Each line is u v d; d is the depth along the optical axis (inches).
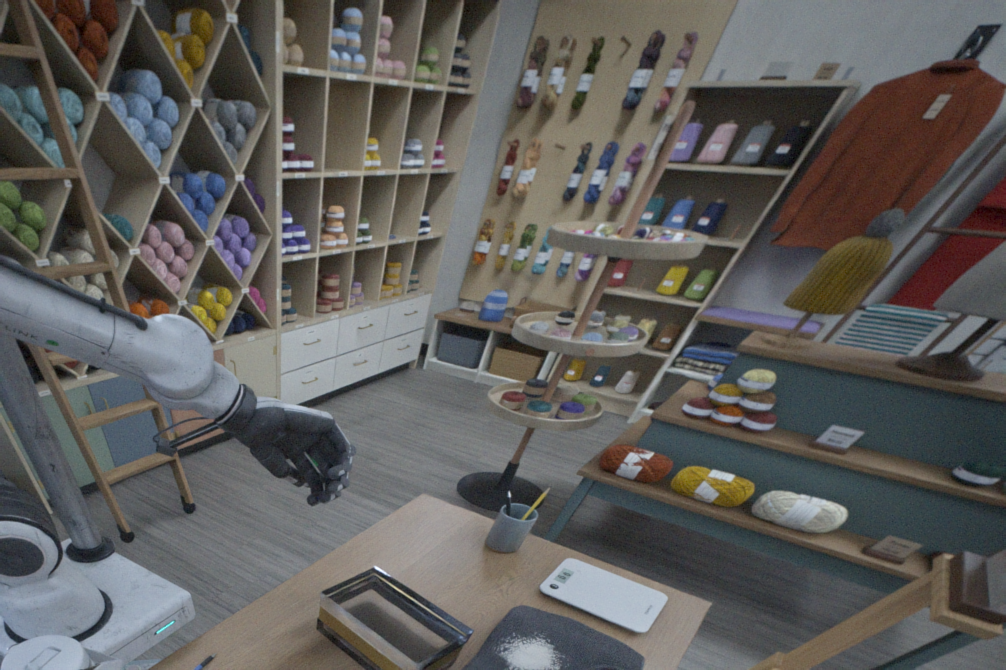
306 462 28.25
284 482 105.10
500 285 139.15
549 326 80.84
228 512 96.37
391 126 100.56
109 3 59.12
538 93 110.28
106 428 91.69
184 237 87.15
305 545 89.43
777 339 63.34
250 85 76.44
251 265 94.94
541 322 75.51
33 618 25.71
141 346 18.60
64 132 54.41
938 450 59.52
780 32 87.85
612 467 74.00
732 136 95.44
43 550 22.98
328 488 26.59
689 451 71.11
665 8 92.96
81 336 17.56
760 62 91.05
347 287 116.21
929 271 93.42
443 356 152.66
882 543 61.11
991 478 55.28
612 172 111.22
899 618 28.57
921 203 90.32
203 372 19.97
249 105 77.31
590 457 117.20
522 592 38.10
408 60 92.38
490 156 123.11
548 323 82.13
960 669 72.27
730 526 69.97
